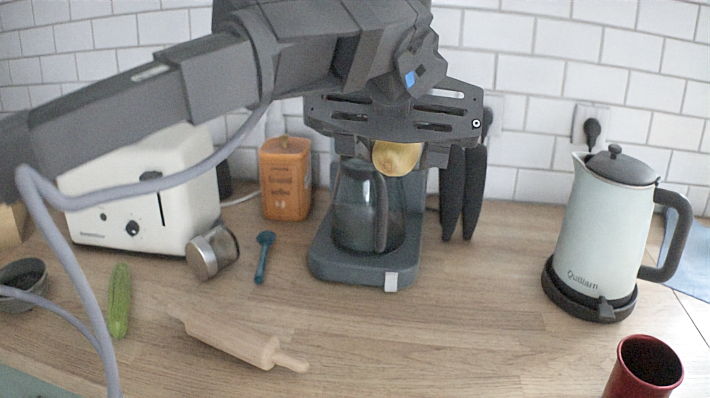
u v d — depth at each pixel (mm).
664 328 575
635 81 801
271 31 196
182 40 932
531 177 923
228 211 907
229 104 186
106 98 152
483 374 532
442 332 603
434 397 503
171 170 670
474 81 867
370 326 615
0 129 122
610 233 564
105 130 155
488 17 814
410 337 596
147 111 165
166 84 167
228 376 526
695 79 771
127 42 953
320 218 887
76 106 150
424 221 879
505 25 814
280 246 795
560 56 816
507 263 749
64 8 942
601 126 841
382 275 672
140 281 687
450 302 661
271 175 839
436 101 355
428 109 371
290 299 665
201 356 552
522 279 707
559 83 836
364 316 634
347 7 219
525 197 942
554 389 500
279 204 861
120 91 156
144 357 541
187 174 211
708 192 853
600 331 585
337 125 358
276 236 825
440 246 799
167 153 667
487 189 950
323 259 689
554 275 663
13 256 721
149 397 483
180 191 690
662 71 780
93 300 168
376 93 324
